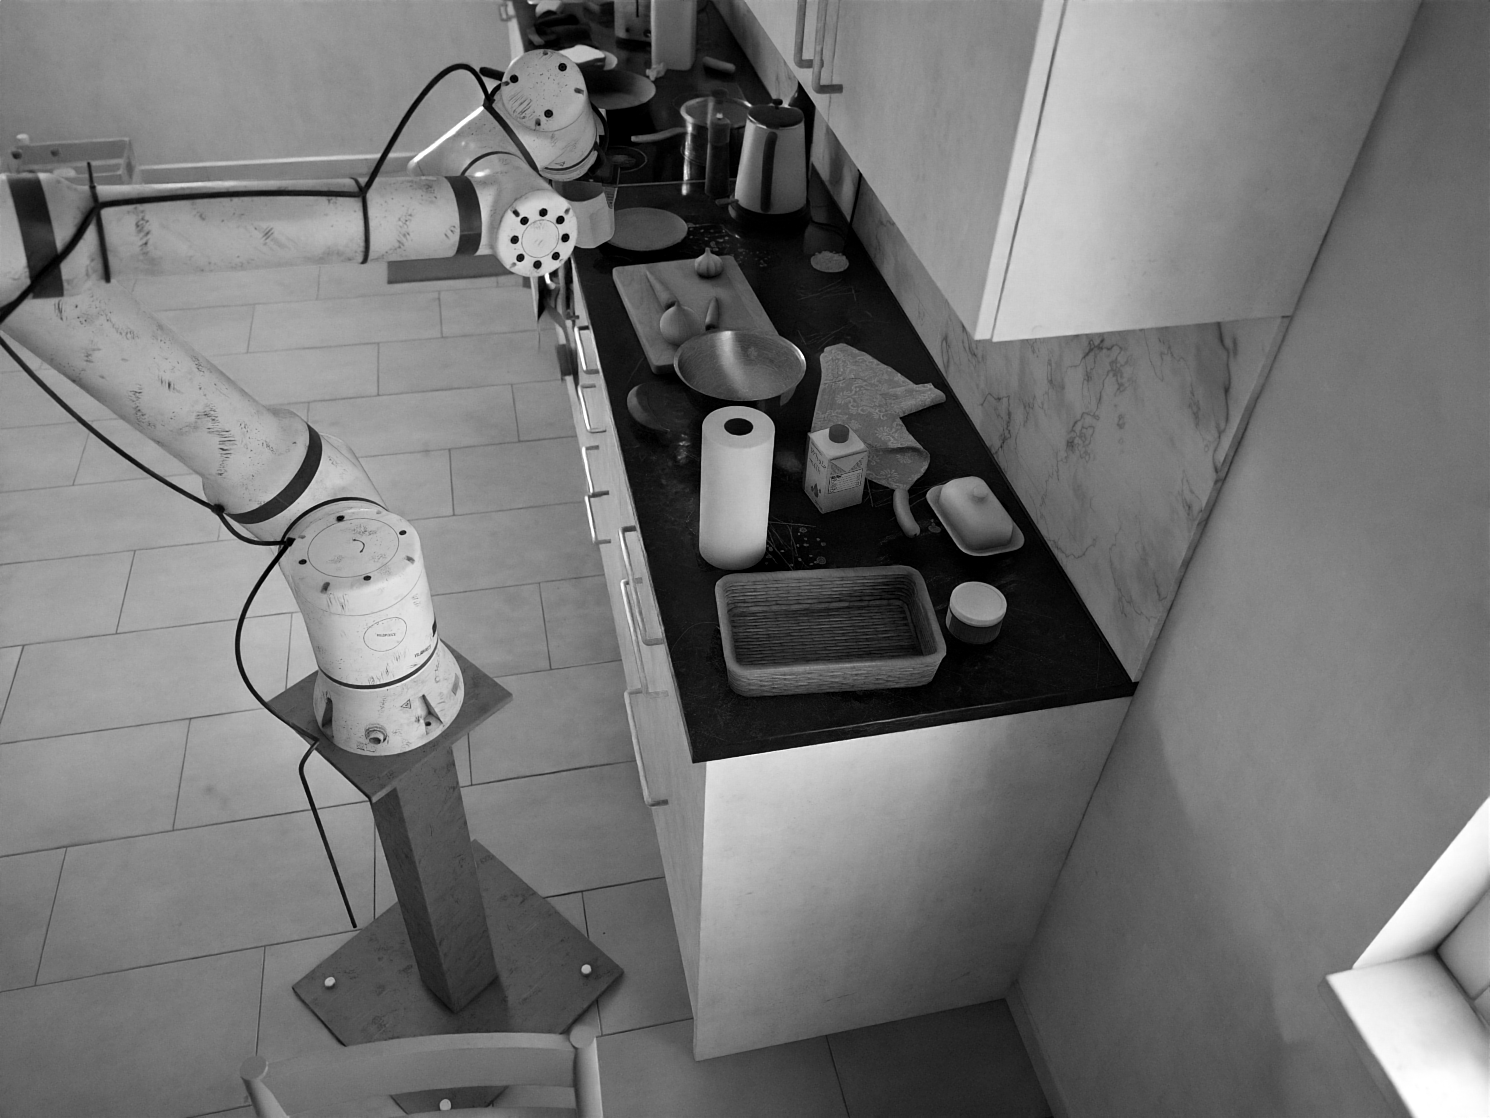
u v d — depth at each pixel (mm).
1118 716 1626
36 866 2300
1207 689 1428
